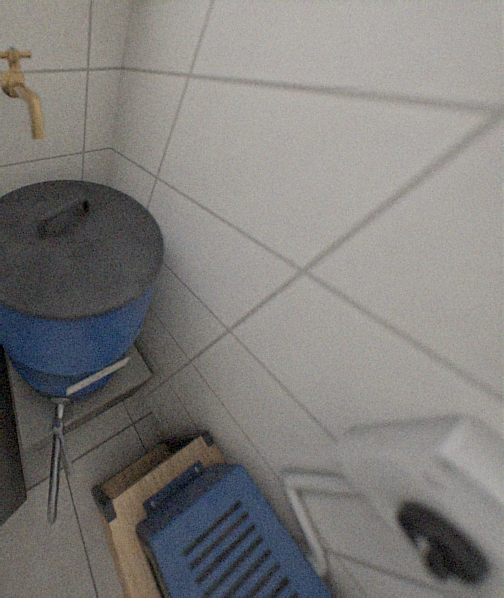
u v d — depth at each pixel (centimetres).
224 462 50.0
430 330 20.6
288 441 36.3
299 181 26.7
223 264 39.3
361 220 22.8
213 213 38.6
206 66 33.4
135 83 48.3
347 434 26.8
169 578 32.6
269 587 32.0
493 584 17.2
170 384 66.7
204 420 55.7
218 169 35.7
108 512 44.7
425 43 17.4
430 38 17.2
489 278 17.4
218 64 31.8
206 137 36.2
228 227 36.6
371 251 22.7
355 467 23.6
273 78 26.5
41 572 58.7
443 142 17.7
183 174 42.5
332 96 22.5
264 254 32.5
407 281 21.1
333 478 30.0
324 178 24.6
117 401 77.2
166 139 44.2
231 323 40.8
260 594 31.6
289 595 31.5
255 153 30.2
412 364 22.1
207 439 52.9
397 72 18.8
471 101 16.3
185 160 41.2
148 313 68.2
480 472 16.9
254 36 27.2
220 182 36.0
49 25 41.3
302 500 36.6
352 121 21.7
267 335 35.1
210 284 43.1
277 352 34.3
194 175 40.2
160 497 45.6
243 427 44.4
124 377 68.8
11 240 37.2
